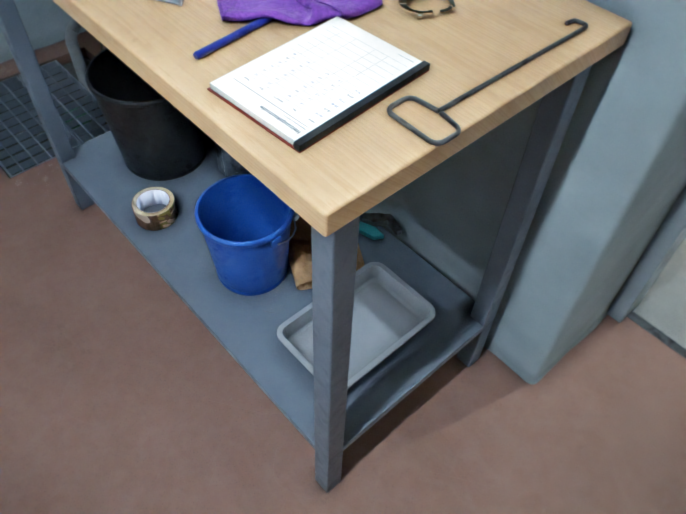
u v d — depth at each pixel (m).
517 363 1.476
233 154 0.690
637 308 1.622
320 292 0.781
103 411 1.403
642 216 1.145
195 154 1.618
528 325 1.371
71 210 1.792
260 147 0.659
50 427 1.376
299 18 0.810
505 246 1.167
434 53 0.779
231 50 0.772
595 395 1.459
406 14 0.837
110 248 1.706
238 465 1.333
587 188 1.056
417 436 1.384
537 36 0.810
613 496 1.311
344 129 0.681
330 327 0.816
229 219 1.423
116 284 1.629
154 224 1.495
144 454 1.343
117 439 1.363
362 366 1.284
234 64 0.753
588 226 1.098
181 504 1.278
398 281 1.375
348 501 1.291
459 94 0.726
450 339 1.335
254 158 0.654
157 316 1.569
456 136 0.673
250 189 1.382
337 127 0.678
